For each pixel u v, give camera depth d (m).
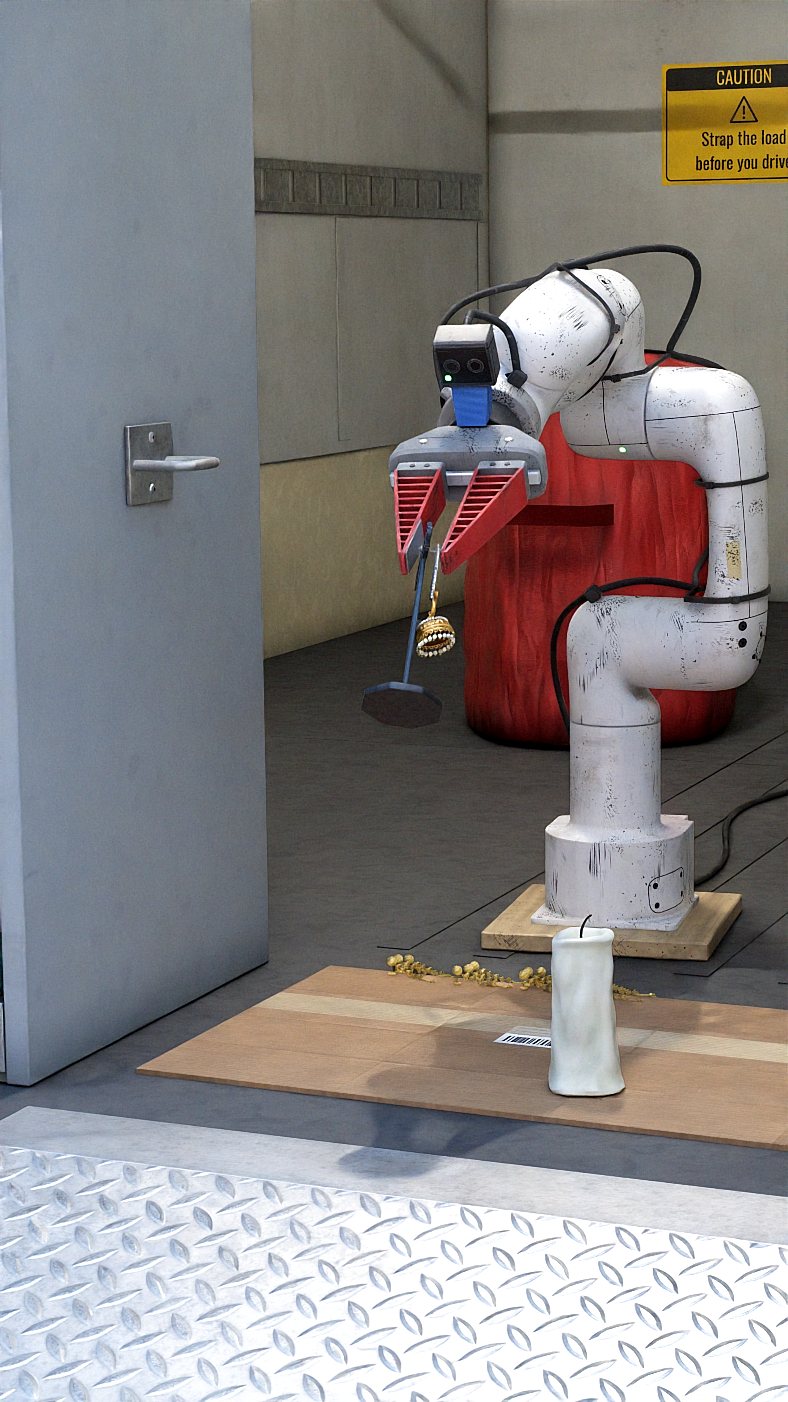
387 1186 1.777
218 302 2.240
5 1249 1.764
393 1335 1.635
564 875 2.438
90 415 2.058
